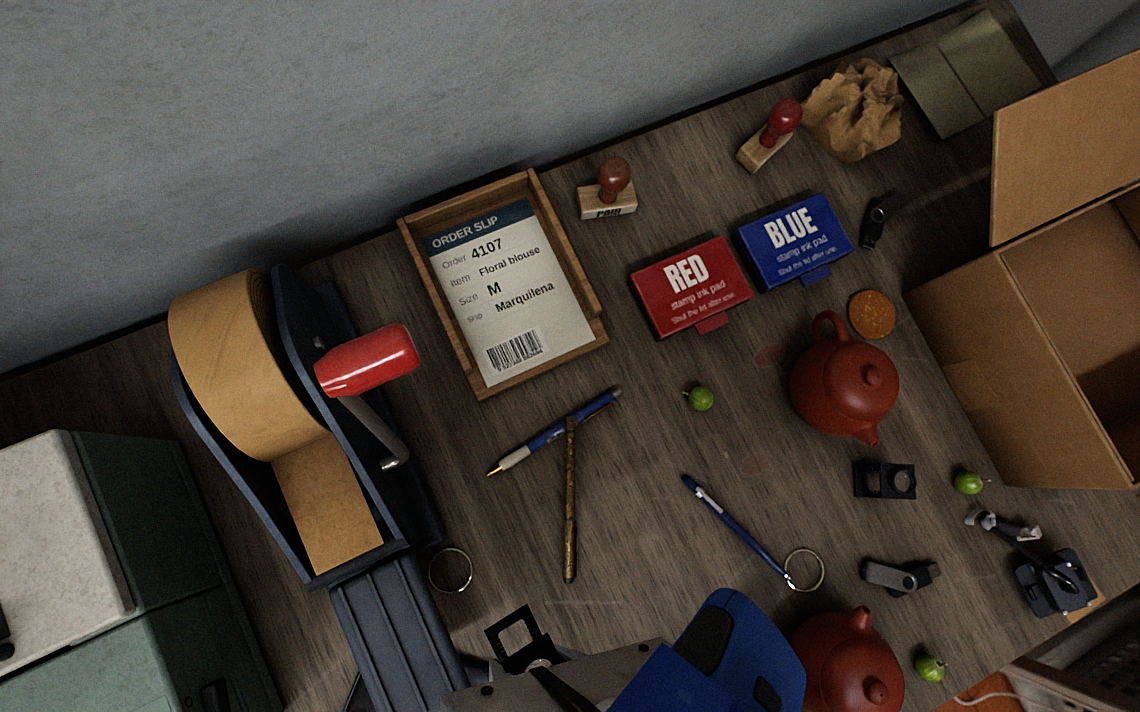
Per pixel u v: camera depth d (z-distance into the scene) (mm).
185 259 462
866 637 453
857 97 535
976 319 498
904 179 591
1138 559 550
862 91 533
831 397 479
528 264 520
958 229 588
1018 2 745
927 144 600
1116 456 440
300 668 460
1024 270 583
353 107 388
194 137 352
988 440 543
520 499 499
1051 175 446
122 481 384
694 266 528
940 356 554
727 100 631
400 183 499
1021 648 524
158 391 483
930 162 597
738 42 529
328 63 345
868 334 553
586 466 510
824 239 547
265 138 379
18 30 256
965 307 503
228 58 313
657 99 561
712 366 537
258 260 511
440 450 499
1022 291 454
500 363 503
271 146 388
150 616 355
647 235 551
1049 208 459
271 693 441
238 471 356
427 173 503
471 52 390
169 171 369
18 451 343
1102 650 1334
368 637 402
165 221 410
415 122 432
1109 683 1337
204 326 336
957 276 497
